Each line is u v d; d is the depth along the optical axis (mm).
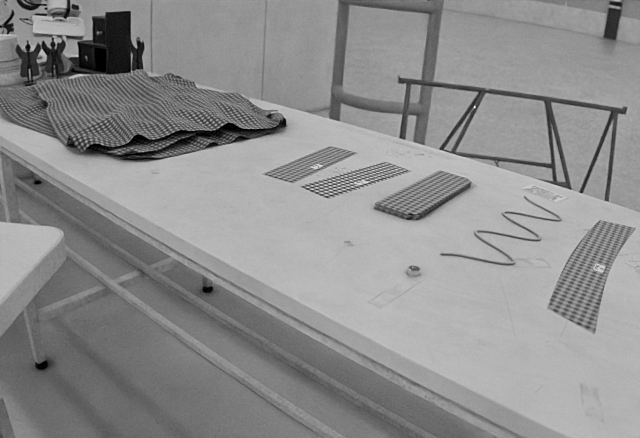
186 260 875
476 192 1113
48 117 1329
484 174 1221
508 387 578
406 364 622
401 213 969
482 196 1095
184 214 917
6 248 763
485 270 816
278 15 4143
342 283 755
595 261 864
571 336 670
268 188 1048
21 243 780
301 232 888
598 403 556
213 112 1330
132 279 1806
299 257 813
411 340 647
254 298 789
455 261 836
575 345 653
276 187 1055
